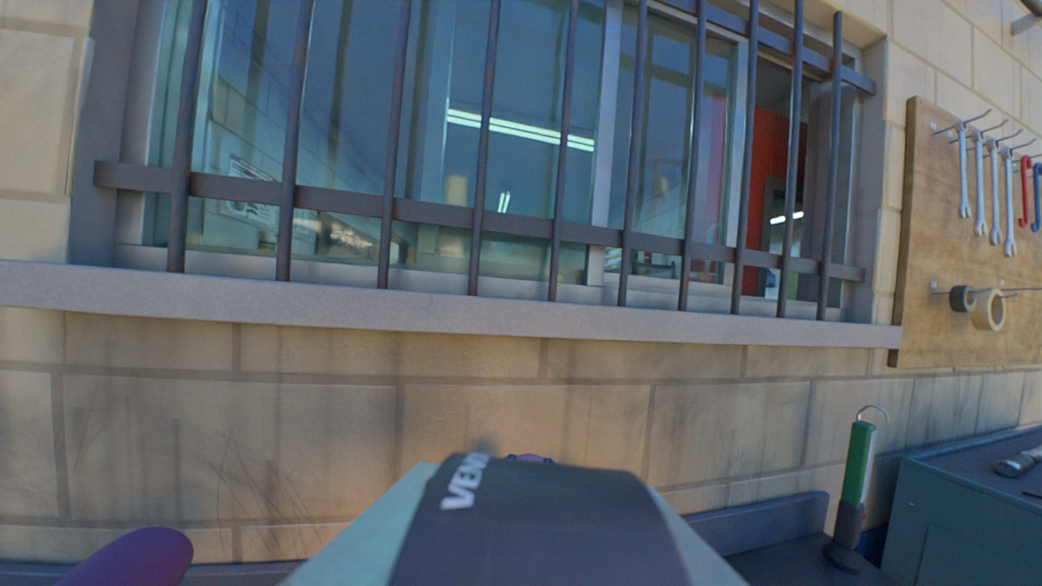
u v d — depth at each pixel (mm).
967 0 564
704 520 403
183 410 267
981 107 584
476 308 302
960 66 559
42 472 238
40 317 235
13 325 229
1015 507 351
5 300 206
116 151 272
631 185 379
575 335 330
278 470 289
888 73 495
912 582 442
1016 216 609
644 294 429
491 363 339
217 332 273
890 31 496
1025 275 632
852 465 399
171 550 175
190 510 270
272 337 284
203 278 243
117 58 261
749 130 424
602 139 407
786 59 550
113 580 142
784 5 472
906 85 509
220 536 278
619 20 406
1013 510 353
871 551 544
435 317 293
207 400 272
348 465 306
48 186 232
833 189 473
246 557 283
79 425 244
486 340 336
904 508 469
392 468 318
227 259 303
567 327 327
